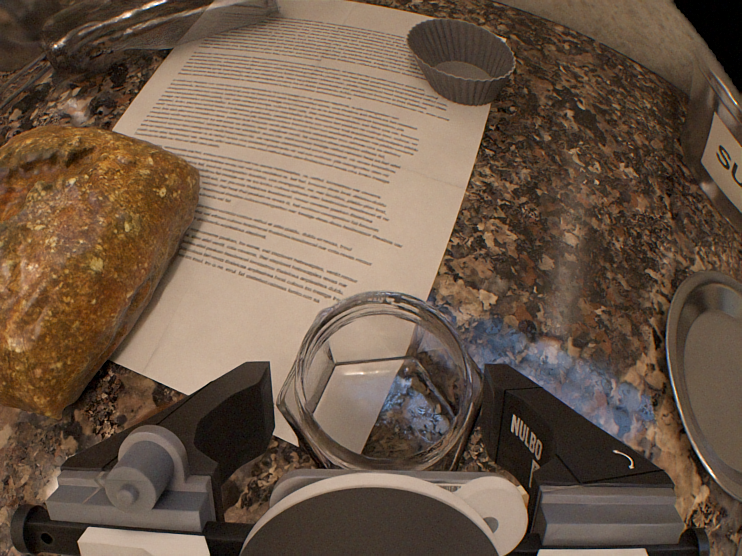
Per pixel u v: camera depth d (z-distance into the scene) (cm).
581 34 22.8
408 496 8.7
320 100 29.5
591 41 22.4
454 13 27.3
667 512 8.8
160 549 12.5
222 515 14.4
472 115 25.5
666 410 18.7
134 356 30.2
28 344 25.4
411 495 8.7
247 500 26.2
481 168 24.8
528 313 22.6
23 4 35.9
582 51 22.7
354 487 9.3
